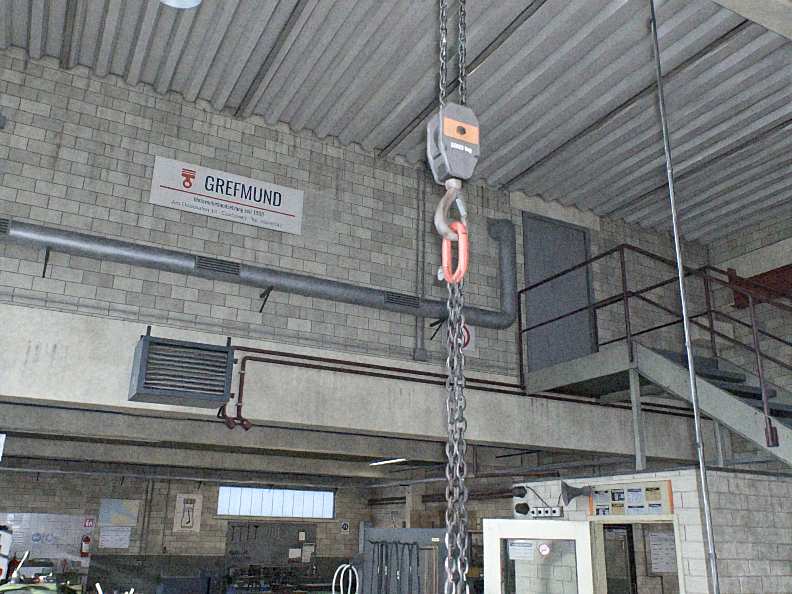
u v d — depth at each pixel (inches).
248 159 286.62
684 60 254.88
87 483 613.30
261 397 262.29
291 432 430.29
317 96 275.99
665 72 261.65
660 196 349.30
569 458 479.12
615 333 354.82
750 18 205.44
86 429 378.74
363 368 284.88
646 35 242.75
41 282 238.18
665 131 87.75
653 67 255.18
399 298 287.20
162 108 275.43
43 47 254.17
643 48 245.37
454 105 70.90
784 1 199.34
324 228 294.17
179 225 265.75
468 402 303.51
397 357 293.47
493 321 307.30
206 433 406.96
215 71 267.31
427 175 326.94
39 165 248.25
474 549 557.65
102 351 241.13
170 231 263.52
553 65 254.58
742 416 218.75
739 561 220.80
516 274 321.01
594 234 367.21
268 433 423.60
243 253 274.54
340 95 280.04
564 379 294.57
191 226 267.81
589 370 282.24
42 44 251.63
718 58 253.40
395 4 231.36
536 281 342.14
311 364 272.30
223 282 267.62
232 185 279.62
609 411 338.93
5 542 455.10
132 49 254.12
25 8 237.16
